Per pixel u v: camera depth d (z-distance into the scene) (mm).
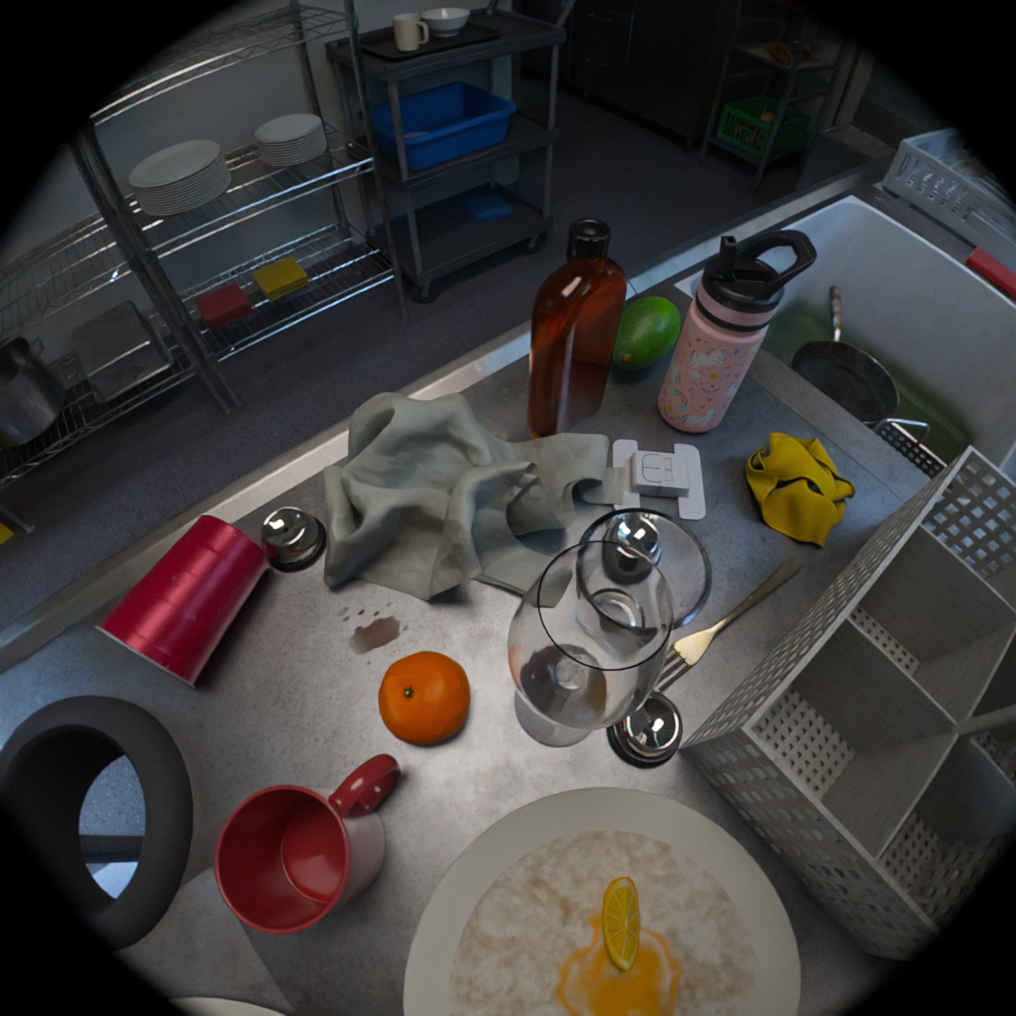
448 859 351
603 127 2854
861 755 371
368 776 305
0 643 405
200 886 334
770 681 325
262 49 1309
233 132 1447
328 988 306
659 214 2361
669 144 2765
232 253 1734
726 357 445
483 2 1587
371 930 327
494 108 1666
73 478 1581
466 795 373
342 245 1998
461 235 1987
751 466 520
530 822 350
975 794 293
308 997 302
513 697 409
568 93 3128
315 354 1857
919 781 274
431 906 321
